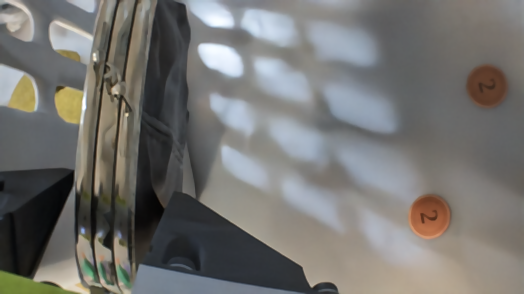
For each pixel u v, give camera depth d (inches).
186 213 5.20
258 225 13.10
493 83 10.42
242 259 4.19
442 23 11.16
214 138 13.96
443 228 10.75
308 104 12.70
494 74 10.42
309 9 12.88
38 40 9.43
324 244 12.19
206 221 5.07
